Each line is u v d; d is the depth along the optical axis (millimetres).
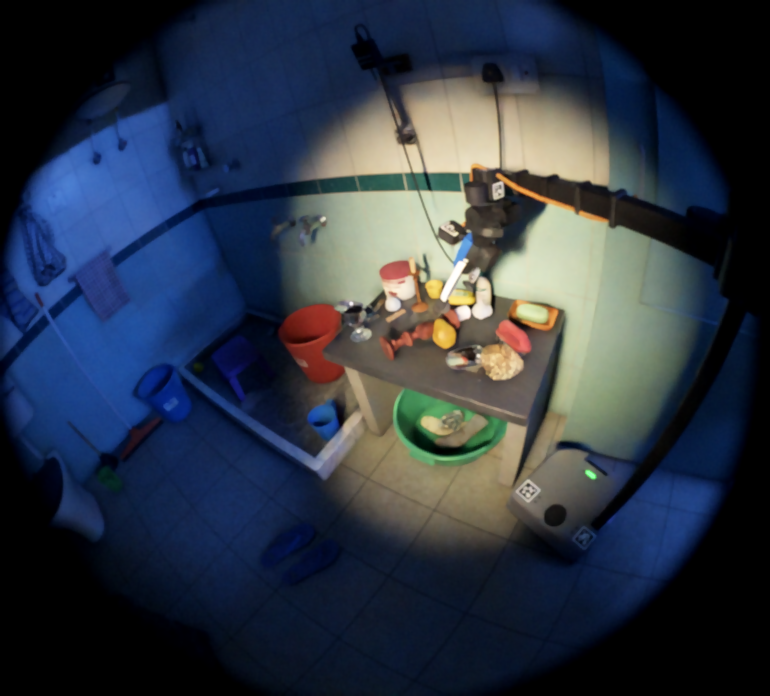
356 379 1220
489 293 1067
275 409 1638
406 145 957
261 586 967
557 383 1208
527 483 963
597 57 462
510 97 680
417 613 826
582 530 775
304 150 1183
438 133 872
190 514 1250
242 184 1525
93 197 1258
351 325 1051
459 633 736
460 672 617
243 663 694
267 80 1018
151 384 1738
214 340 2156
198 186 1767
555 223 849
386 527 1109
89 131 1076
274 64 949
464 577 896
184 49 1054
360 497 1228
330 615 859
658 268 602
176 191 1692
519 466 1040
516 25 516
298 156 1219
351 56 810
